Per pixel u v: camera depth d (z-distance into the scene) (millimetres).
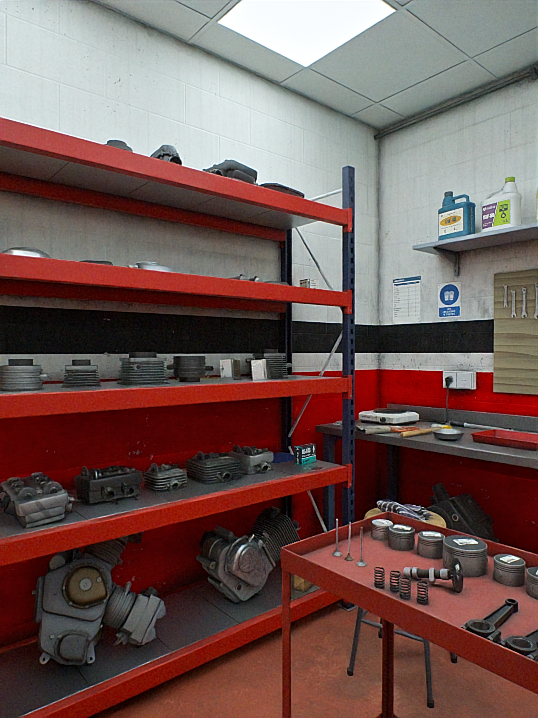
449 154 2970
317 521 3035
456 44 2422
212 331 2527
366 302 3305
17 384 1609
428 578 1141
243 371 2657
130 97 2227
